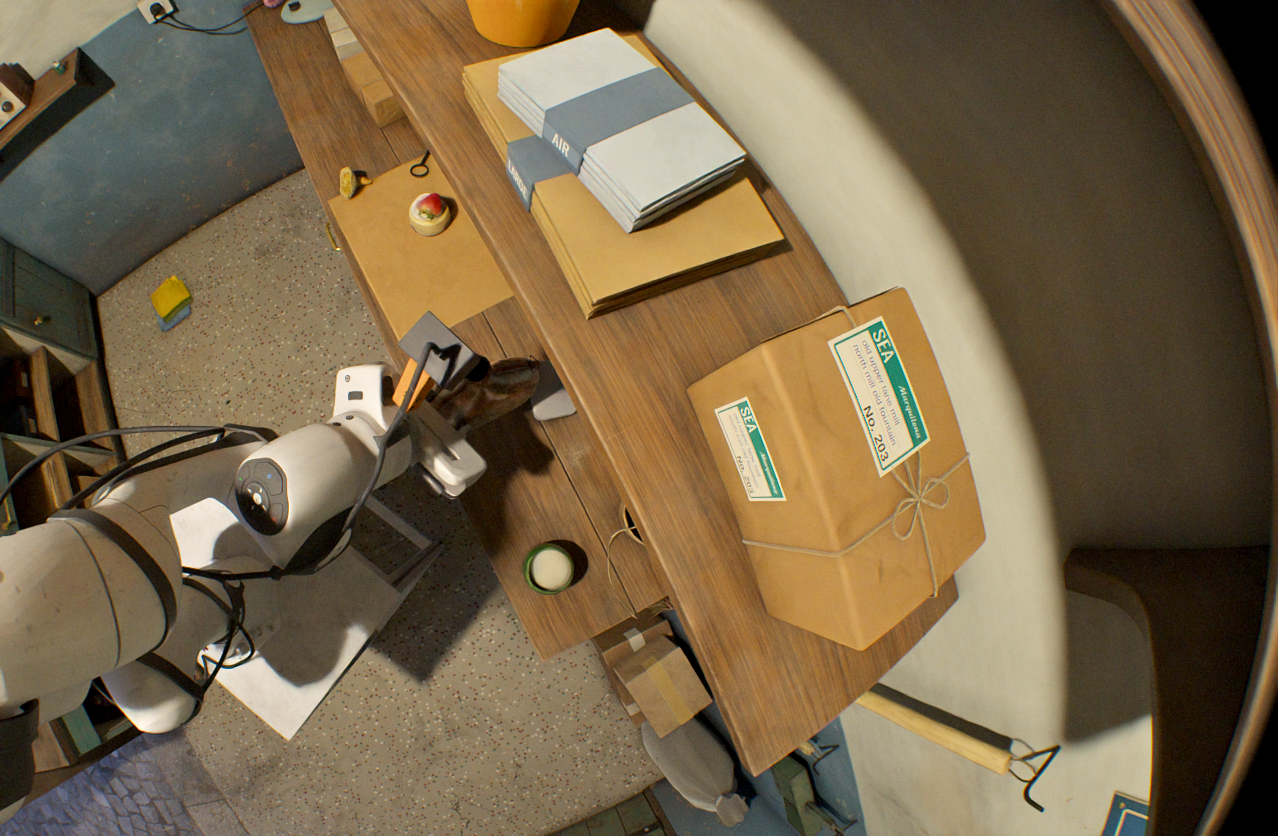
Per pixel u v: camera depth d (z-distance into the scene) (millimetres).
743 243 280
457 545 1622
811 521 207
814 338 204
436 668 1566
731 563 288
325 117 889
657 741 1351
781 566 248
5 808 133
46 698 268
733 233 280
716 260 280
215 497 461
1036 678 194
